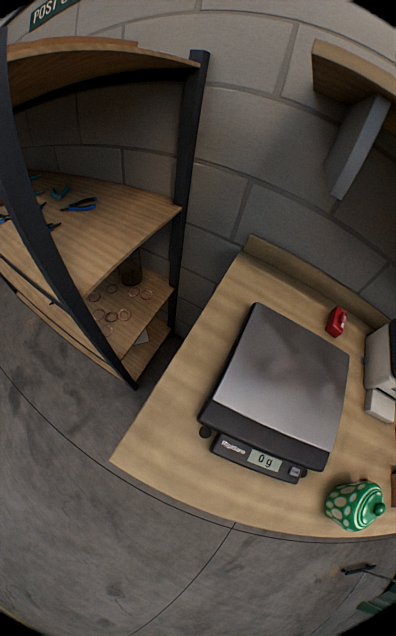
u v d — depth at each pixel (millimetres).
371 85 58
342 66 56
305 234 486
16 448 851
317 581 424
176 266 813
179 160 455
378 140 202
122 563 581
